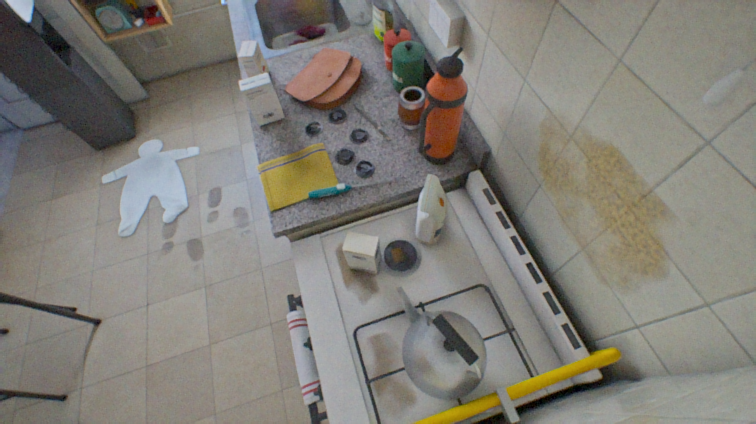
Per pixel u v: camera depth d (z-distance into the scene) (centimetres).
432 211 74.6
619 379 66.7
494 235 86.7
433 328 62.6
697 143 39.8
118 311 176.2
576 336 69.1
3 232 205.4
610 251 58.5
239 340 164.6
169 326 170.5
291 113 109.5
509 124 76.5
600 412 46.9
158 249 191.9
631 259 54.6
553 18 54.9
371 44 123.0
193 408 152.0
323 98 107.2
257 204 201.3
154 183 213.6
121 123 223.3
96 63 223.6
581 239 64.9
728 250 40.1
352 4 135.5
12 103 229.1
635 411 41.0
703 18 35.5
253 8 139.4
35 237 202.0
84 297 181.4
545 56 59.2
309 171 97.0
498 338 77.0
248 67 108.8
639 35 42.4
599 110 51.7
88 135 220.5
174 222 199.7
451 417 57.3
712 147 38.4
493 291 82.1
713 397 35.5
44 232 203.2
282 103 112.0
